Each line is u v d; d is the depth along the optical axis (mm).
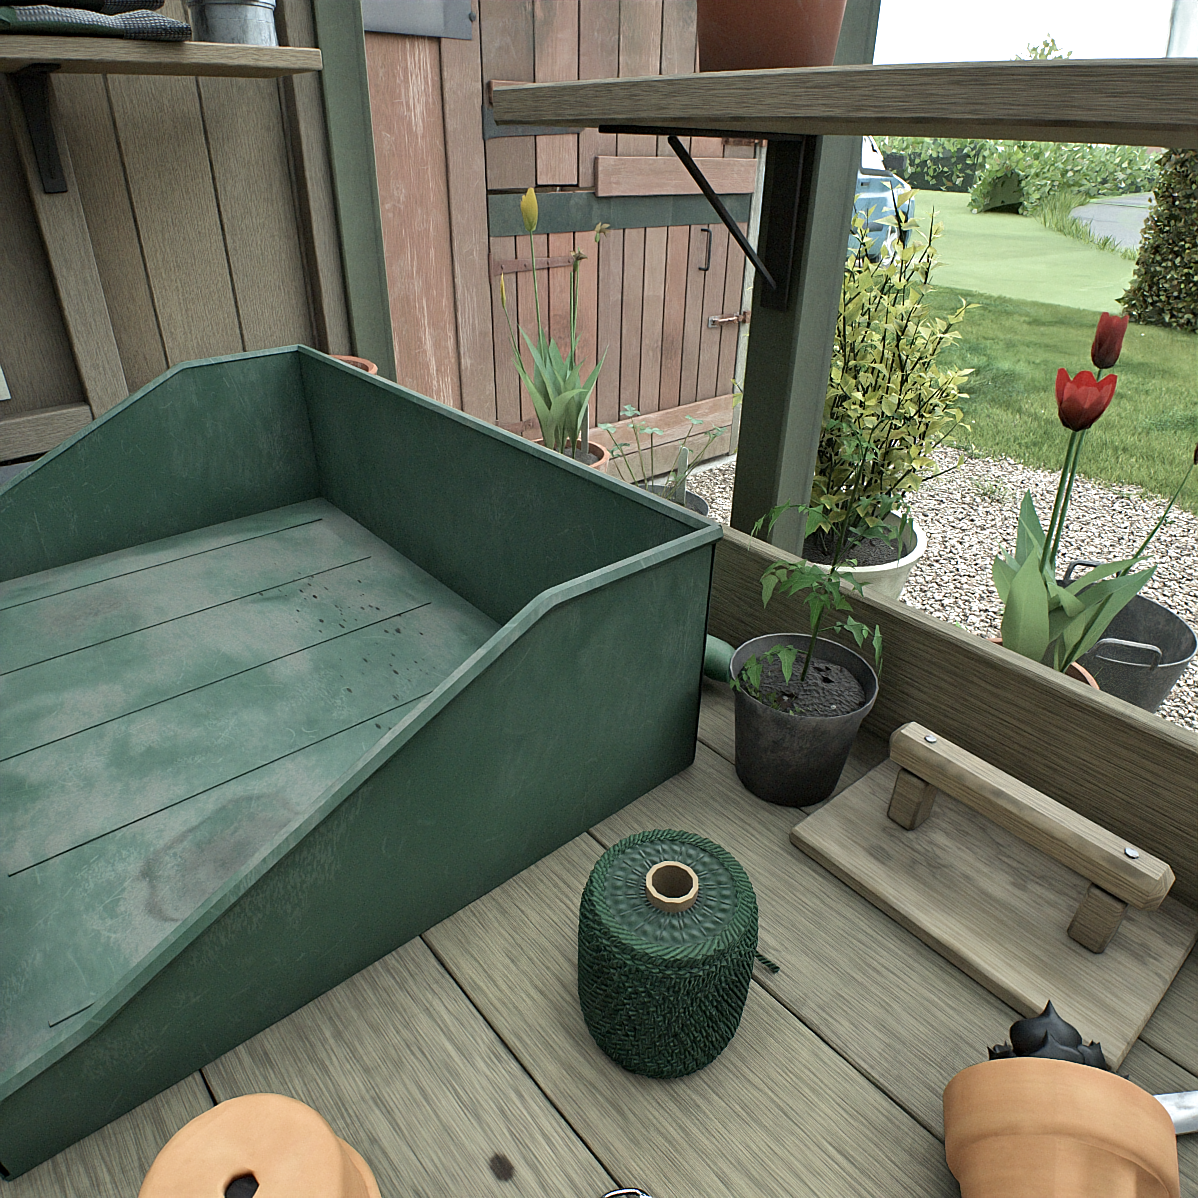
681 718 497
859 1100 340
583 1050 359
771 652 473
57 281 835
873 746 548
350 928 374
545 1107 336
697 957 306
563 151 2456
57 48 649
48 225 810
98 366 893
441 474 663
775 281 550
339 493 853
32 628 648
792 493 632
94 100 817
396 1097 338
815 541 847
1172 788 410
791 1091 343
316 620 668
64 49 652
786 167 514
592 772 456
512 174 2374
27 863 434
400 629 659
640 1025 324
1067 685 443
